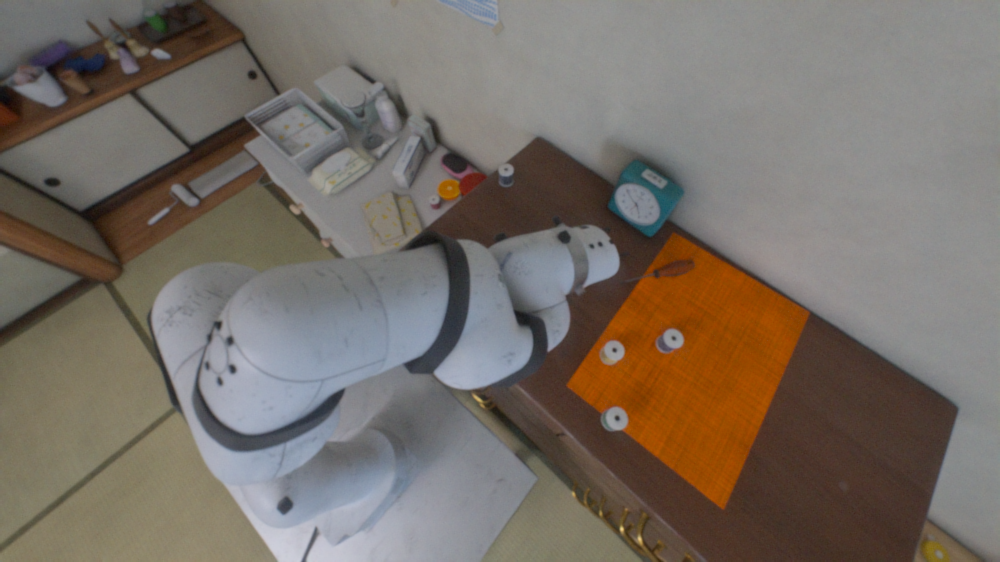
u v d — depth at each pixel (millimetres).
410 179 1088
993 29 309
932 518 789
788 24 397
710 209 636
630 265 668
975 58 326
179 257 1850
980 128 352
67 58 1792
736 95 482
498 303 280
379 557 545
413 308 221
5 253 1513
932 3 321
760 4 402
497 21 675
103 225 1932
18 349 1626
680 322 617
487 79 810
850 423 549
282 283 178
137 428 1486
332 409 223
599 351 593
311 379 178
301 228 1940
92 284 1775
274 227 1941
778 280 639
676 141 590
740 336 607
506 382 320
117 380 1571
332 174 1057
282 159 1142
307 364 174
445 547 552
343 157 1080
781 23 401
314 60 1477
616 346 559
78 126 1699
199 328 230
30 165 1660
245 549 1309
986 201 385
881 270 507
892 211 450
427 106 1087
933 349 533
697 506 498
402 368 674
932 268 462
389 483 525
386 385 659
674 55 501
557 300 354
